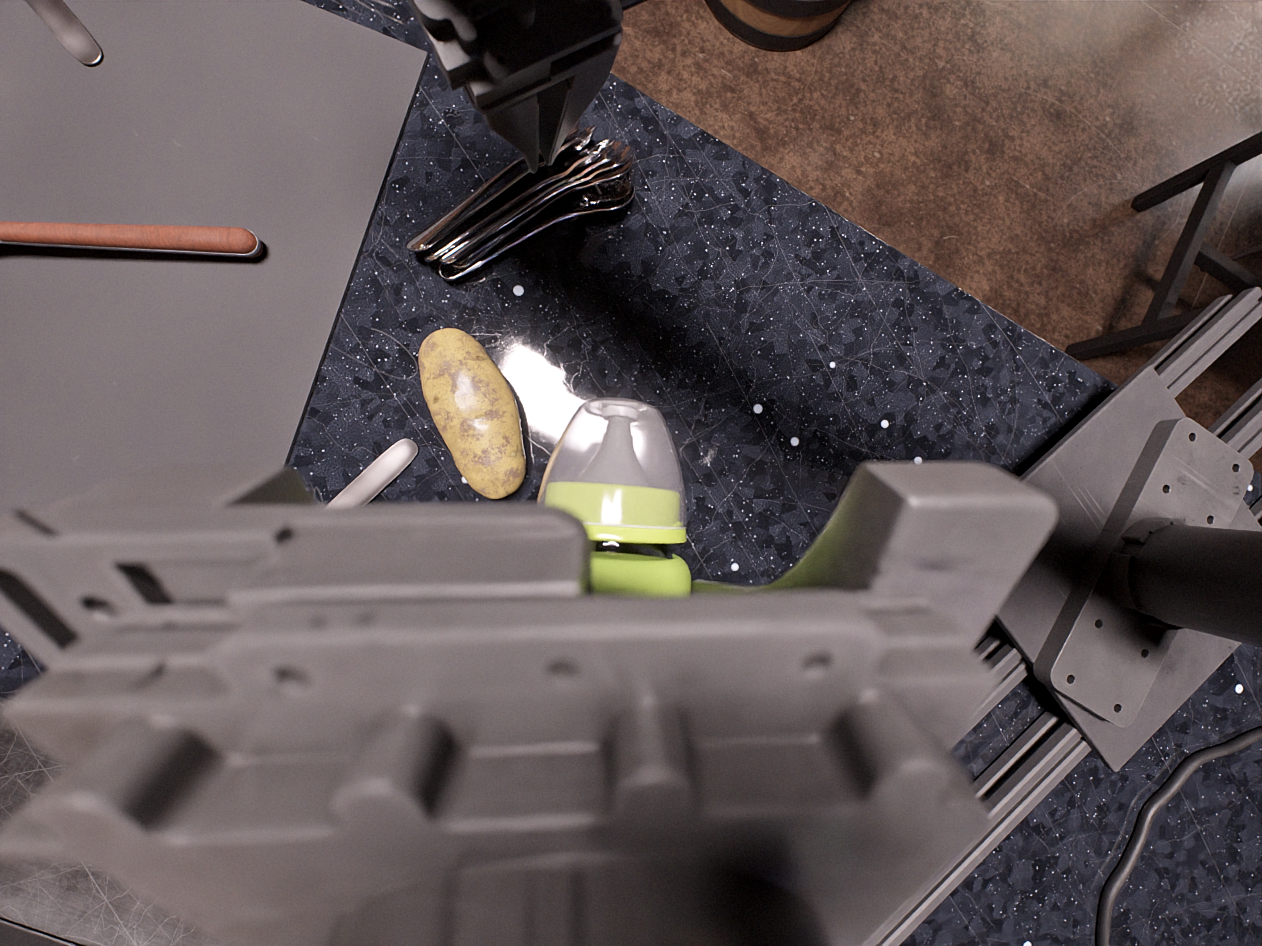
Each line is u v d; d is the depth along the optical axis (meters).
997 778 0.273
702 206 0.261
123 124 0.223
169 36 0.226
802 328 0.269
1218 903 0.303
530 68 0.129
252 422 0.230
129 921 0.237
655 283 0.258
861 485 0.055
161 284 0.225
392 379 0.240
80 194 0.221
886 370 0.275
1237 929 0.304
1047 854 0.287
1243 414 0.295
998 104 1.483
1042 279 1.500
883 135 1.433
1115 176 1.536
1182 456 0.257
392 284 0.241
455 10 0.115
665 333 0.258
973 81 1.472
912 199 1.444
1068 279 1.512
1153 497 0.255
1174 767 0.299
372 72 0.237
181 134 0.226
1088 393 0.292
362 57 0.237
